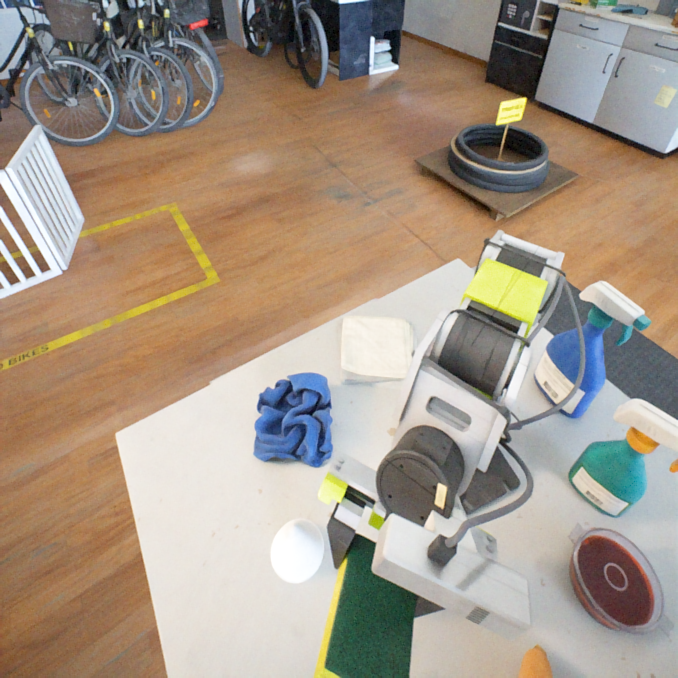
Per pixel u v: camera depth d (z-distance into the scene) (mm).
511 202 2633
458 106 4011
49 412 1634
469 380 351
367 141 3414
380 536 270
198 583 565
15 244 2369
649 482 676
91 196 2743
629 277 2291
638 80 3204
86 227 2499
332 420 700
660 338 1981
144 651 1145
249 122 3632
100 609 1206
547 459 698
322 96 4109
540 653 506
